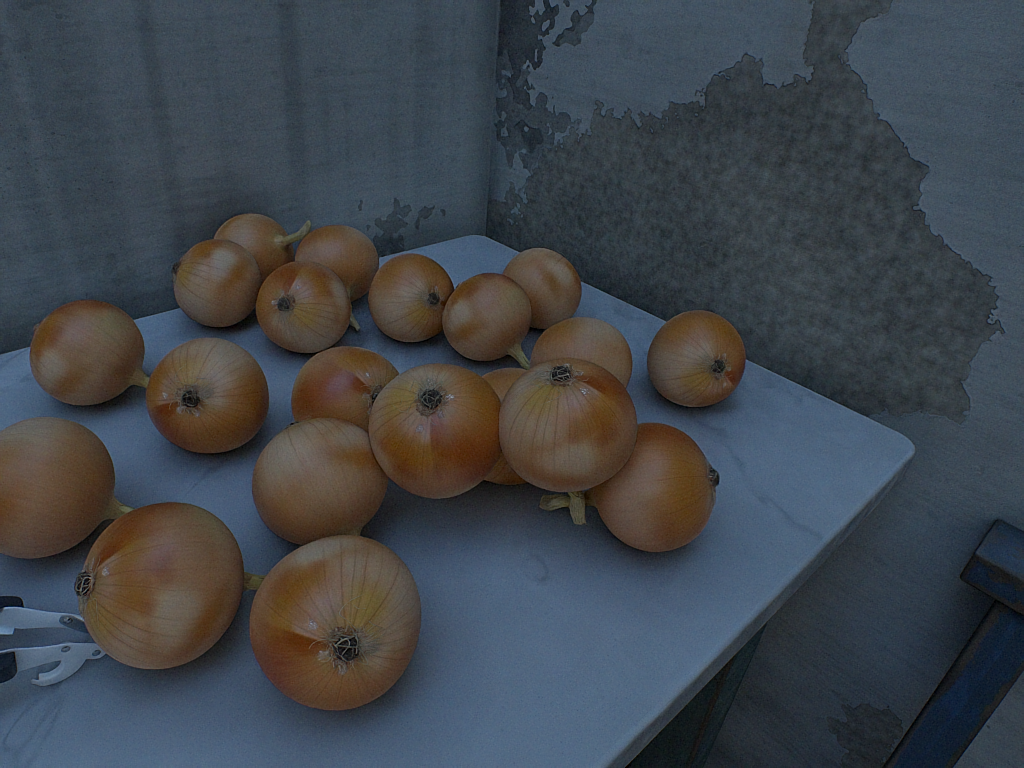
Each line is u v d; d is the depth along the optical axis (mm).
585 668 355
